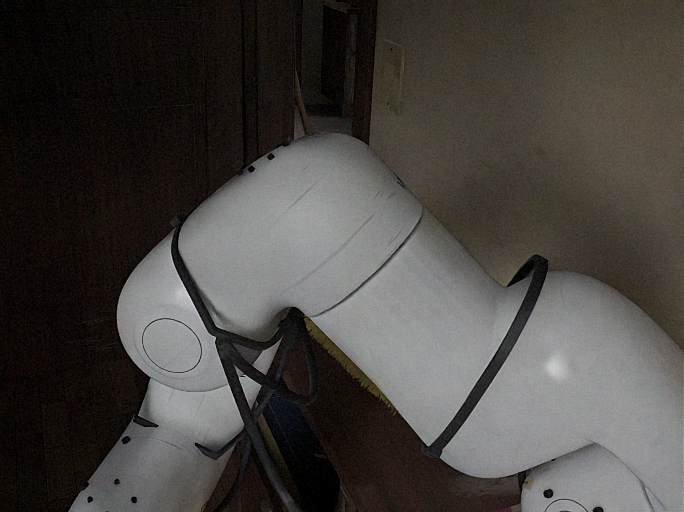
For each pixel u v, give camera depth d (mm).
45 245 2180
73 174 2129
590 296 331
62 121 2059
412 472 844
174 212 2301
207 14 2098
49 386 2301
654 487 333
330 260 329
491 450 351
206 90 2184
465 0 1094
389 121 1378
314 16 5324
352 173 331
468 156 1140
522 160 1014
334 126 5064
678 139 764
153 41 2069
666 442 321
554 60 927
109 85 2069
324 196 325
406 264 333
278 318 404
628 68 815
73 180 2136
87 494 485
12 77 1961
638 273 840
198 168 2280
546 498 382
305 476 1183
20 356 2286
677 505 334
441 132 1207
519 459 352
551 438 336
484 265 1137
